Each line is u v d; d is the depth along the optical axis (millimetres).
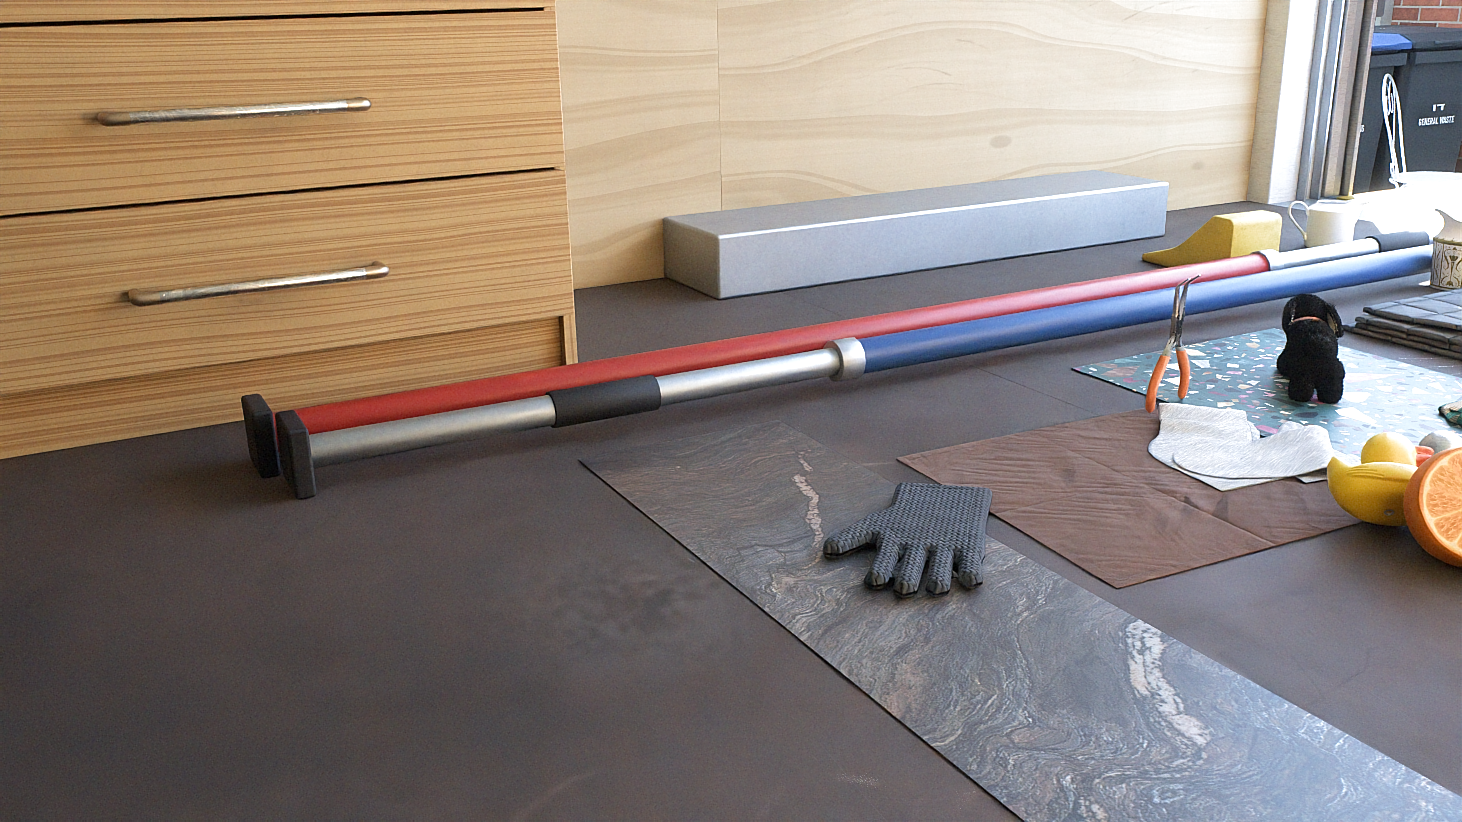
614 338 1779
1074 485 1239
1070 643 949
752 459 1321
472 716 872
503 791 791
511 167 1505
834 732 846
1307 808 759
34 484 1295
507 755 828
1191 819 751
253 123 1360
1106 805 765
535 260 1551
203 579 1081
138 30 1287
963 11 2269
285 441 1236
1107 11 2421
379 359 1529
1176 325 1415
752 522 1169
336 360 1505
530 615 1009
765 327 1820
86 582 1079
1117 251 2266
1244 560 1080
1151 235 2364
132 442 1409
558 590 1049
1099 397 1497
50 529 1186
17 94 1253
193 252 1367
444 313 1515
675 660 939
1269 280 1825
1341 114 2711
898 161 2291
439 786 797
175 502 1243
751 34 2089
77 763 828
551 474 1295
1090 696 879
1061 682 897
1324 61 2653
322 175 1408
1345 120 2747
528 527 1171
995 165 2396
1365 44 2697
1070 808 763
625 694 895
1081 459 1304
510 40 1464
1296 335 1491
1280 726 841
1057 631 967
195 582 1076
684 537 1141
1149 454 1314
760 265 1990
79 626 1005
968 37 2289
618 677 917
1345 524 1141
